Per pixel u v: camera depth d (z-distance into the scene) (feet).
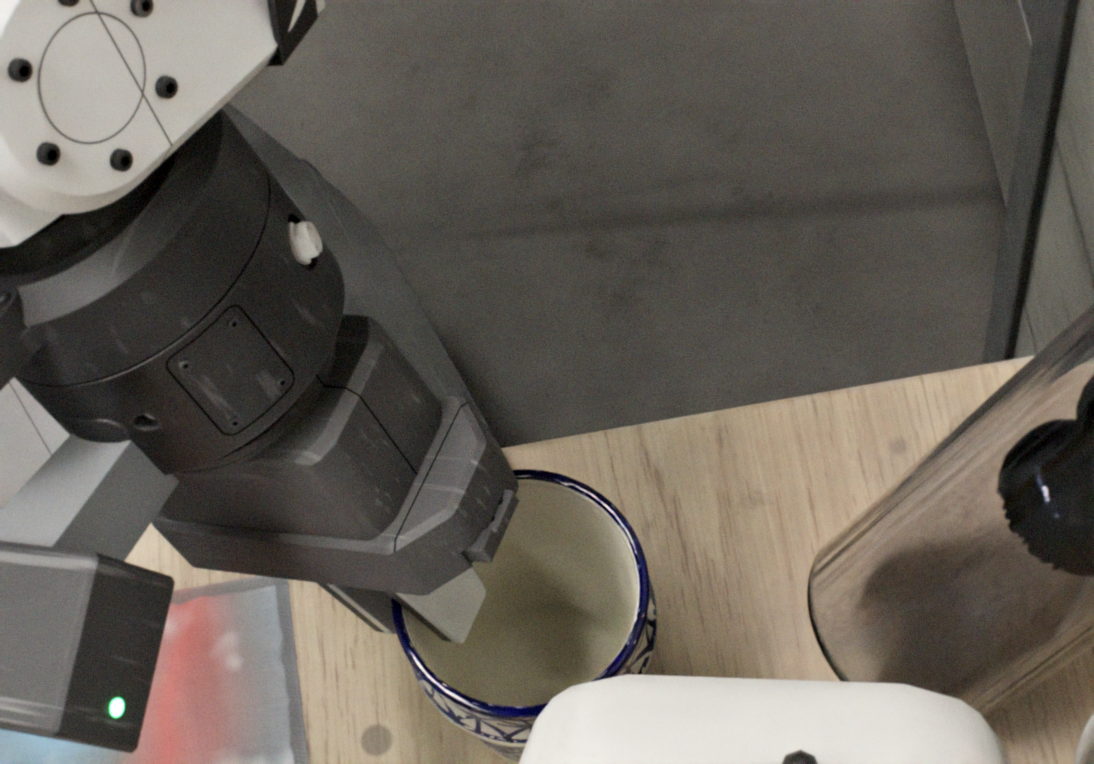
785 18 6.435
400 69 6.504
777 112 6.319
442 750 2.645
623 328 6.108
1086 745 2.221
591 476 2.760
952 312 6.025
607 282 6.167
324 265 2.056
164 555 2.779
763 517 2.716
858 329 6.034
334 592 2.371
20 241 1.804
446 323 6.170
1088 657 2.608
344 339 2.124
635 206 6.250
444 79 6.475
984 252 6.084
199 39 1.795
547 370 6.083
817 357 6.015
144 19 1.751
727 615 2.673
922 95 6.291
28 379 1.970
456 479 2.137
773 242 6.162
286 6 1.843
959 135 6.230
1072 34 3.692
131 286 1.873
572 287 6.173
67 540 1.930
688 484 2.743
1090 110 3.658
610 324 6.117
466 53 6.502
